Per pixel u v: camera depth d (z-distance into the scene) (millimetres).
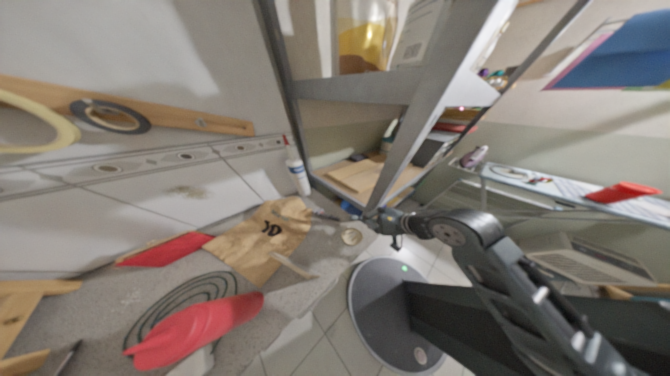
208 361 187
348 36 187
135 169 227
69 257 248
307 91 269
